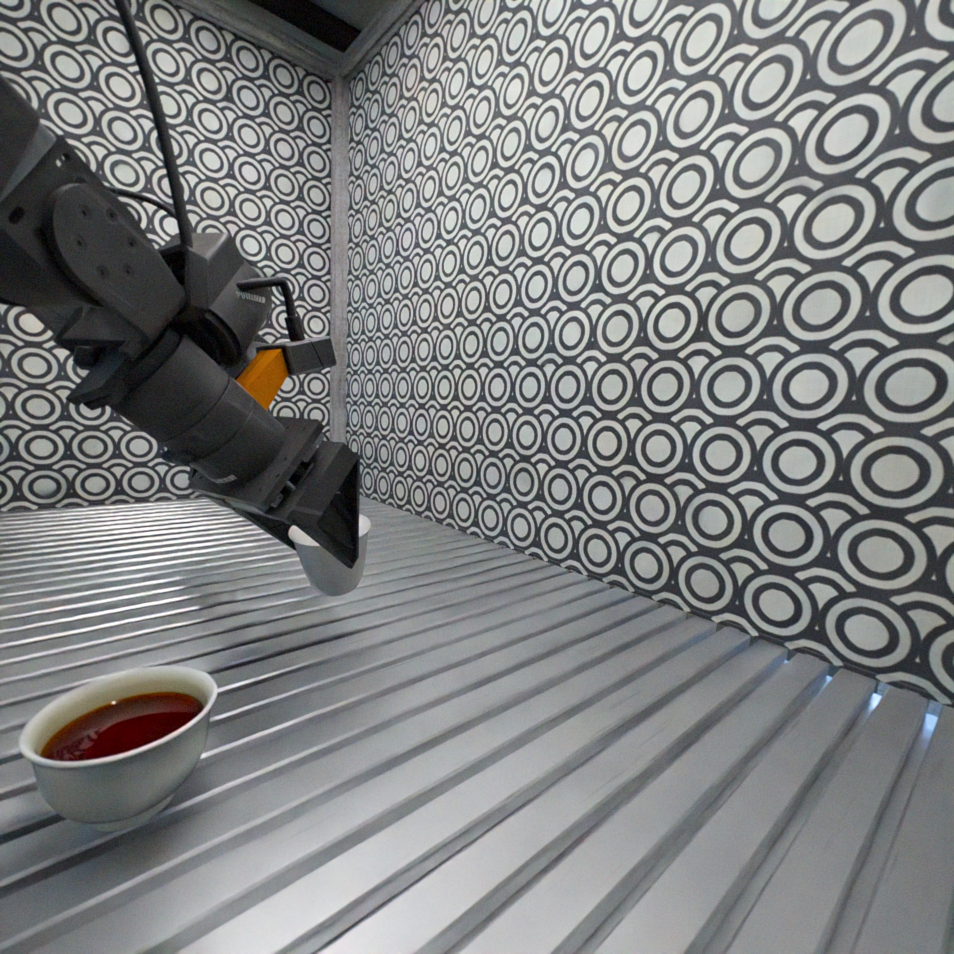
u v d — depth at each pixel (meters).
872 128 0.396
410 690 0.365
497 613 0.512
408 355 0.946
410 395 0.948
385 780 0.276
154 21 0.860
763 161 0.458
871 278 0.402
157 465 0.959
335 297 1.114
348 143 1.082
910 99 0.378
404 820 0.250
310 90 1.042
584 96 0.605
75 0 0.793
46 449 0.849
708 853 0.240
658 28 0.528
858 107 0.402
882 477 0.404
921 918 0.213
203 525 0.800
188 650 0.406
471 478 0.819
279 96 1.006
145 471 0.948
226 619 0.466
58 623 0.447
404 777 0.279
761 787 0.285
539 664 0.412
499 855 0.233
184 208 0.279
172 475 0.978
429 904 0.209
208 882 0.213
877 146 0.395
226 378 0.313
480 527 0.808
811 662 0.440
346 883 0.216
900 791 0.304
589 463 0.631
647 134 0.545
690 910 0.212
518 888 0.228
